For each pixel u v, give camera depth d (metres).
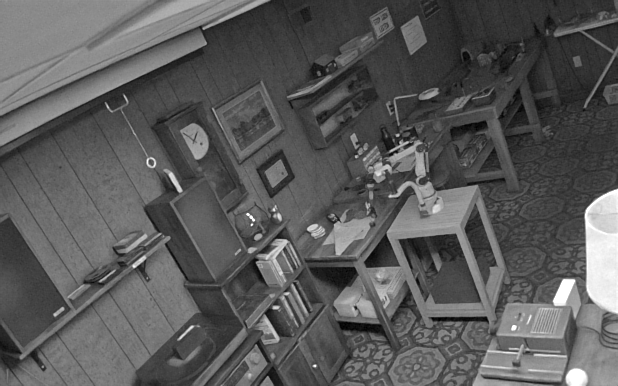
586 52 5.253
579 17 5.023
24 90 1.178
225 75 3.177
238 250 2.756
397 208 3.374
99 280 2.325
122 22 0.814
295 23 3.722
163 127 2.702
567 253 3.354
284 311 3.019
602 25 5.028
